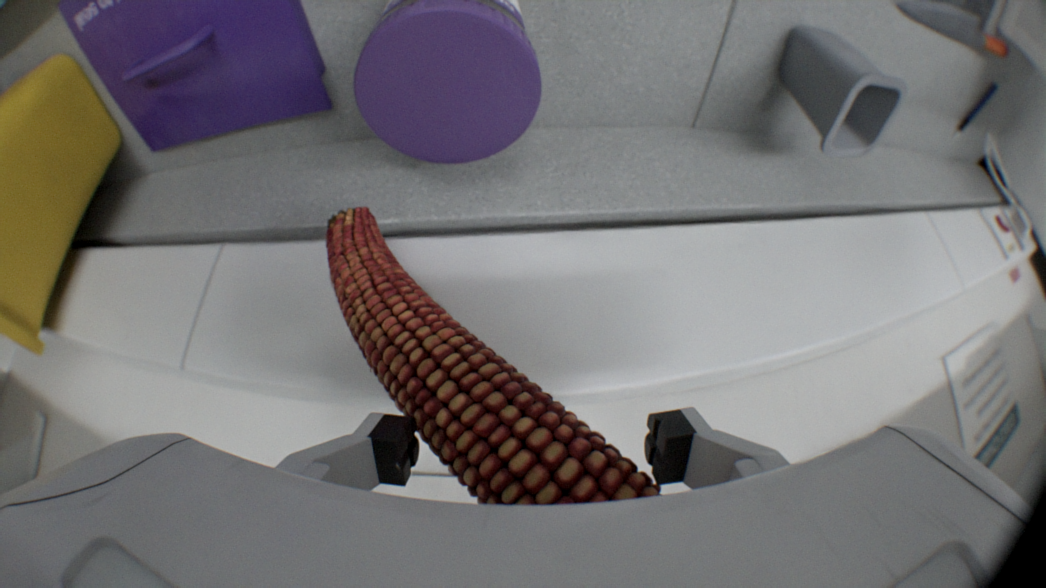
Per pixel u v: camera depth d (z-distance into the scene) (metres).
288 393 0.189
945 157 0.271
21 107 0.149
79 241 0.300
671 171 0.278
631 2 0.221
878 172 0.262
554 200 0.268
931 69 0.182
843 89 0.166
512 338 0.186
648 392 0.180
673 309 0.185
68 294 0.218
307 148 0.330
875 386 0.161
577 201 0.266
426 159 0.229
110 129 0.271
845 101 0.163
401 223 0.270
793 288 0.181
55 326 0.197
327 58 0.261
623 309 0.189
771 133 0.304
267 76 0.250
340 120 0.312
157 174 0.343
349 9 0.229
